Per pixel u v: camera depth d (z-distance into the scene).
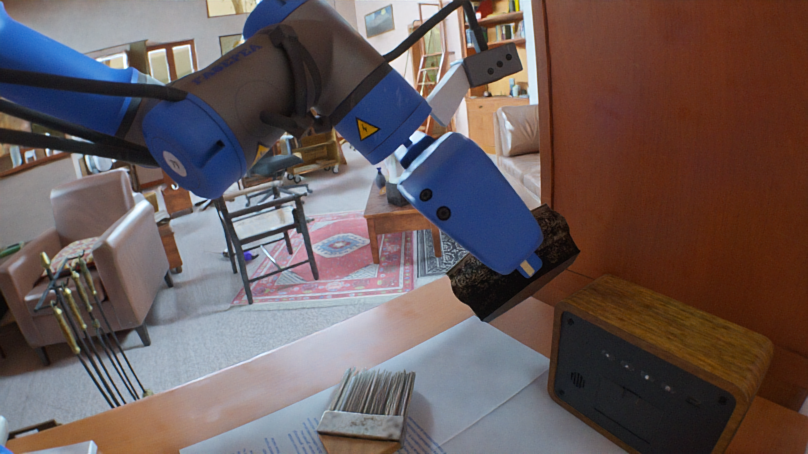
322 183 4.561
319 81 0.229
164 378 1.397
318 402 0.323
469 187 0.207
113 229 1.548
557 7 0.401
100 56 5.150
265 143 0.205
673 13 0.297
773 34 0.226
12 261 1.281
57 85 0.128
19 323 1.275
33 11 4.072
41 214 1.941
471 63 0.258
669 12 0.300
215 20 6.197
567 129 0.447
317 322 1.780
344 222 3.107
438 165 0.225
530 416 0.284
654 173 0.369
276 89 0.199
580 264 0.487
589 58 0.392
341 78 0.238
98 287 1.432
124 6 5.129
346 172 5.008
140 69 5.561
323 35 0.226
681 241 0.361
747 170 0.285
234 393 0.335
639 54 0.343
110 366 1.453
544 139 0.474
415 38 0.256
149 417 0.296
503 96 5.070
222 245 2.900
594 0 0.361
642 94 0.355
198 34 6.087
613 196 0.420
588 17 0.375
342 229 2.956
